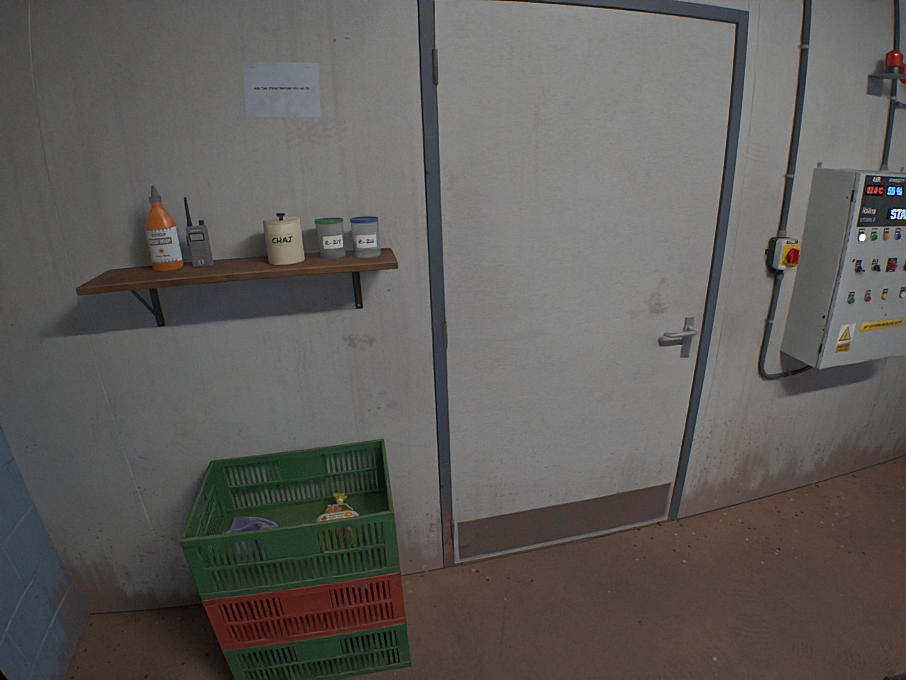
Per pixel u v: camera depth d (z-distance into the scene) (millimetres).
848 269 1766
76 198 1313
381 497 1811
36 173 1261
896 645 1546
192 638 1741
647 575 2024
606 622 1817
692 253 1840
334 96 1386
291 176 1436
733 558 2077
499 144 1543
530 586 1999
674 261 1834
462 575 2063
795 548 2097
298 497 1821
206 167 1373
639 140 1640
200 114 1321
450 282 1666
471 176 1558
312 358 1646
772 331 2064
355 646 1571
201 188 1389
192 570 1325
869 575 1896
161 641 1716
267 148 1394
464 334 1745
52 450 1544
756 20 1572
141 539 1736
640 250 1786
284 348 1612
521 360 1835
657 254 1808
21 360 1423
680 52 1562
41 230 1316
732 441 2240
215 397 1616
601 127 1596
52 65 1177
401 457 1860
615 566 2081
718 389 2104
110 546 1717
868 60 1720
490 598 1947
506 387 1861
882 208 1705
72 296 1401
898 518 2196
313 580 1428
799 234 1922
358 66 1372
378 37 1356
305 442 1748
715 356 2035
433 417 1830
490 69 1458
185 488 1705
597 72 1530
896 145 1889
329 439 1765
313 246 1521
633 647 1707
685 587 1950
